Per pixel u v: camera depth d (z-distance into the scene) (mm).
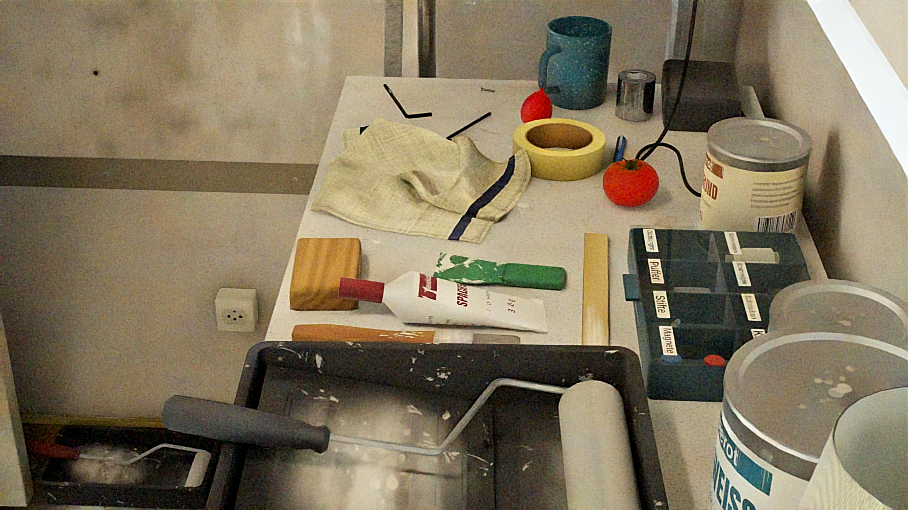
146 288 2192
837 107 1337
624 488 931
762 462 833
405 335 1174
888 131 408
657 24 1930
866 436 715
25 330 2245
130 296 2201
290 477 963
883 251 1160
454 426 1056
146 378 2281
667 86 1603
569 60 1611
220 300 2151
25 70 2013
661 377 1100
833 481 646
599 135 1505
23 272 2189
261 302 2195
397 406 1063
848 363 899
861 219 1234
